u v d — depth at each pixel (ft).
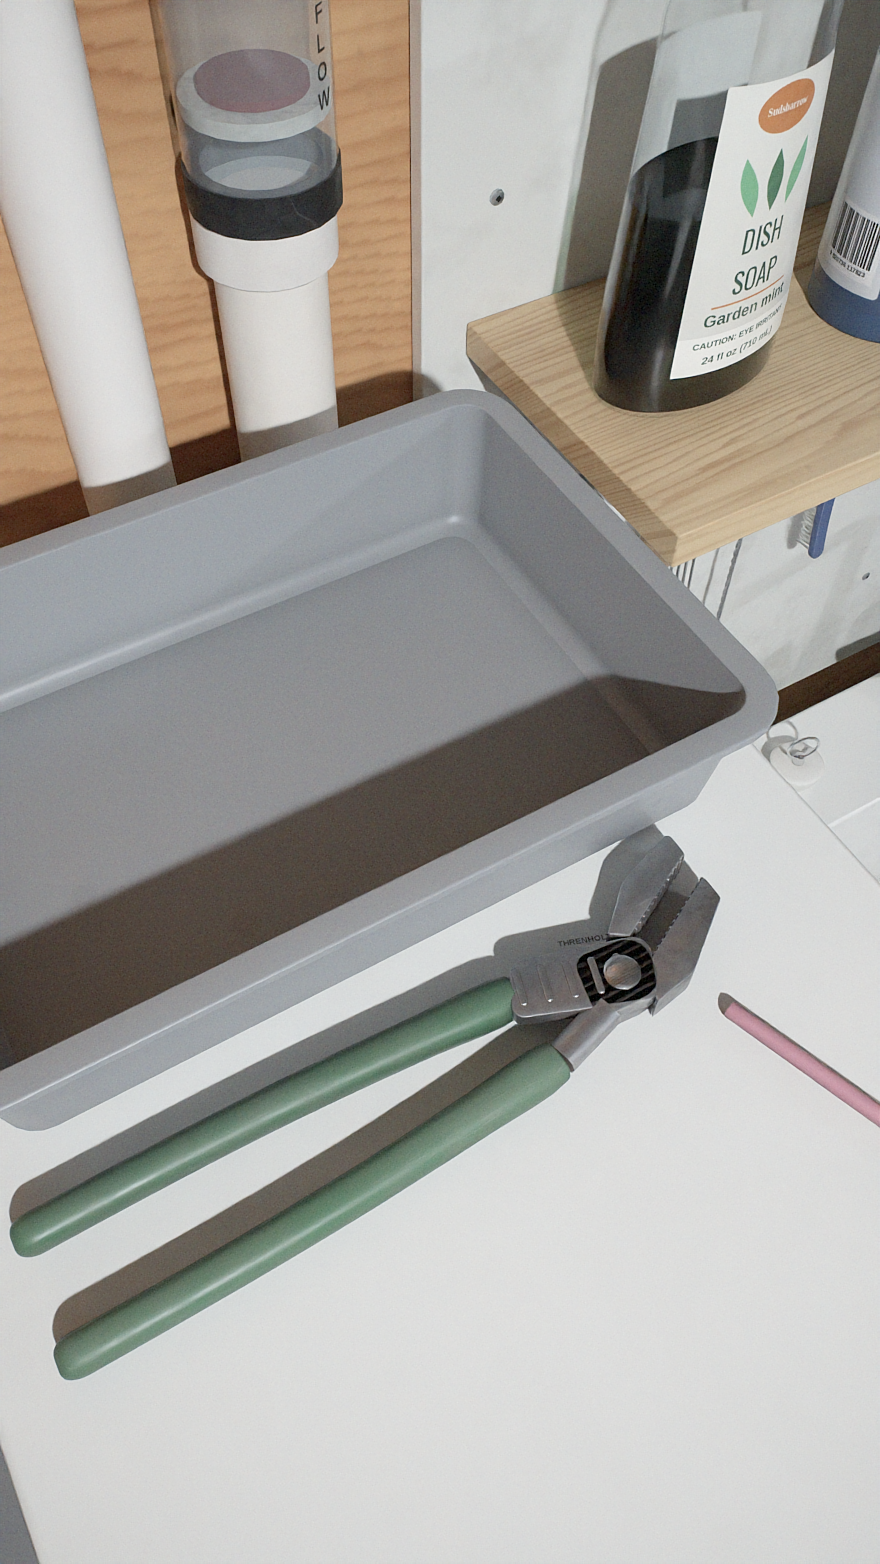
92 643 1.565
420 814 1.453
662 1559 1.025
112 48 1.457
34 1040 1.281
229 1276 1.117
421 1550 1.028
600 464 1.804
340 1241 1.174
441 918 1.316
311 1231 1.142
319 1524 1.038
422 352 1.995
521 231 1.917
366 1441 1.075
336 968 1.272
